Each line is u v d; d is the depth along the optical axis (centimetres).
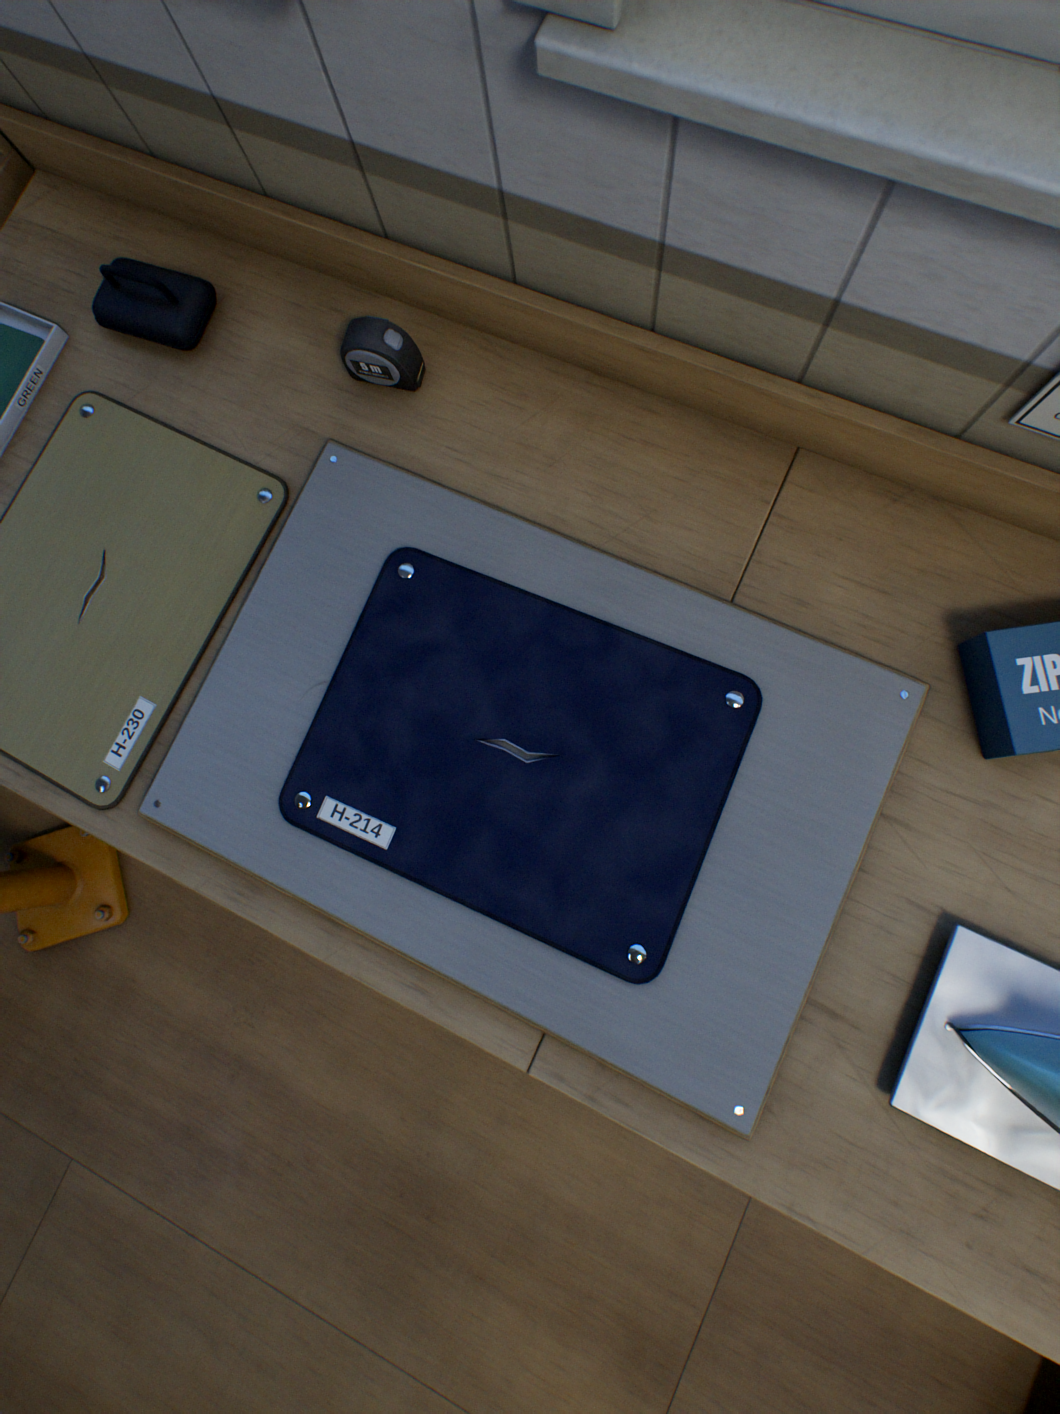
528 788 64.5
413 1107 146.2
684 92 41.0
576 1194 140.6
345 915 64.7
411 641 67.8
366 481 71.4
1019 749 58.4
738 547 68.6
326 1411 138.8
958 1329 130.6
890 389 59.8
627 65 41.2
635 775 63.7
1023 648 59.6
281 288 78.4
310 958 153.2
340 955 66.1
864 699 63.2
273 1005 152.4
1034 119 38.0
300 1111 148.3
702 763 63.3
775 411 65.9
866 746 62.5
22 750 72.2
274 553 71.2
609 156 50.7
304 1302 142.3
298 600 70.1
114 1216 148.6
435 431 73.8
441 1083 146.4
